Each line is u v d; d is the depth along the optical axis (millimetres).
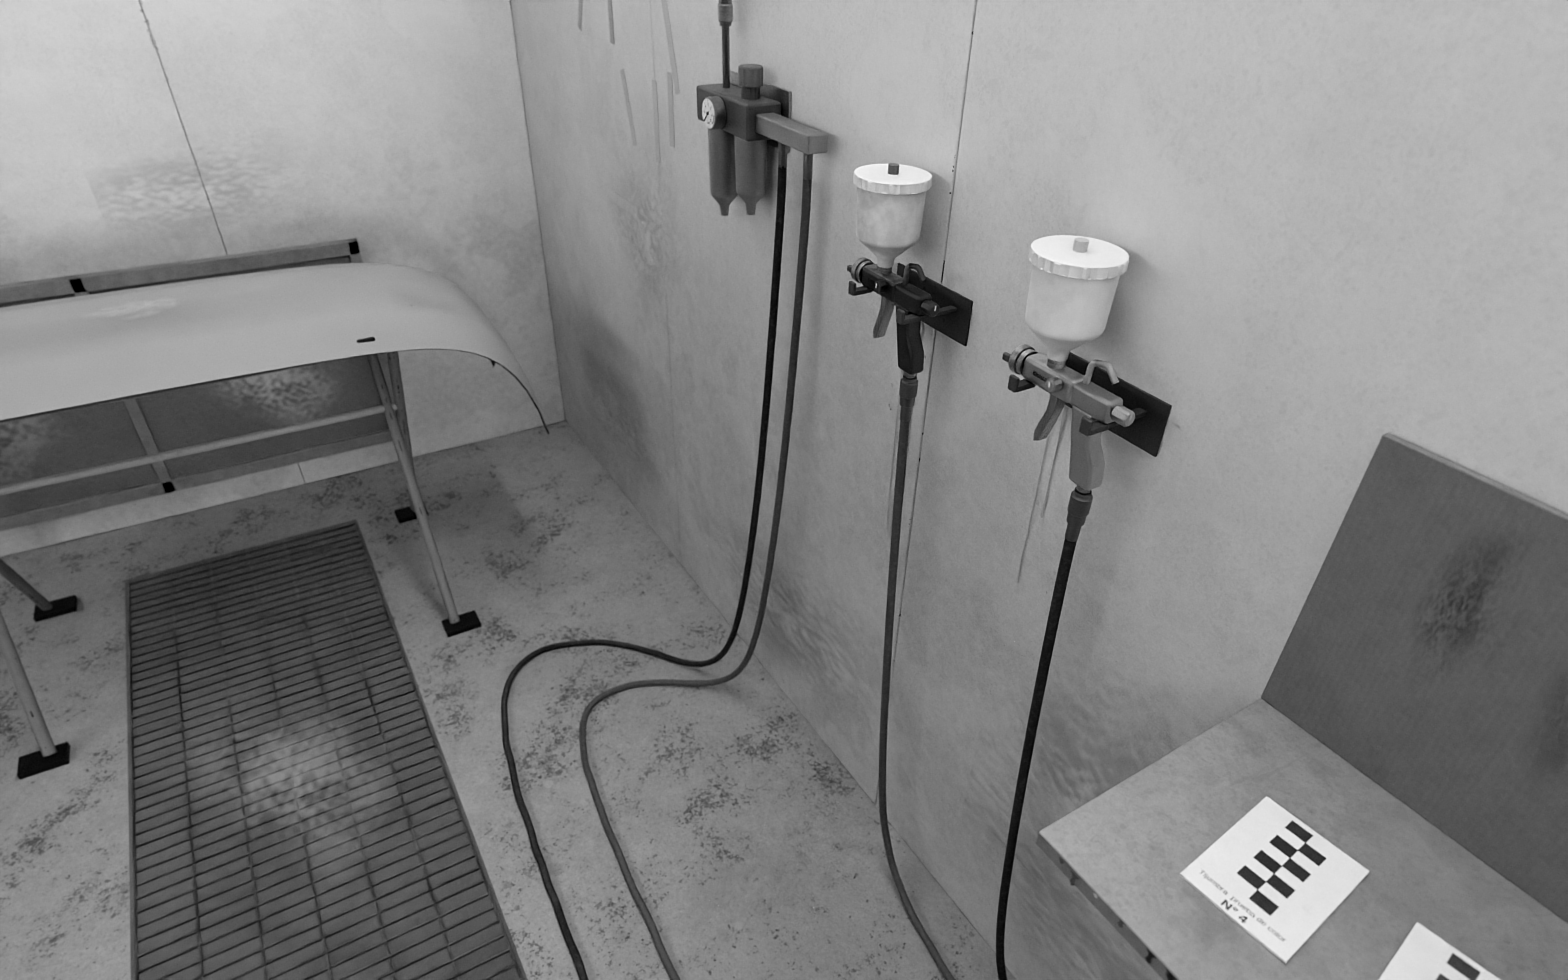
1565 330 702
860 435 1636
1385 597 872
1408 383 811
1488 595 792
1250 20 839
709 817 1987
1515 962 783
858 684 1927
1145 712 1214
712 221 1897
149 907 1764
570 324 2992
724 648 2235
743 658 2397
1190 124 919
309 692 2240
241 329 1918
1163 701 1180
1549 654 765
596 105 2263
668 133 1958
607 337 2701
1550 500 743
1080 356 1135
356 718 2178
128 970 1668
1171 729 1182
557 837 1931
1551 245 694
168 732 2122
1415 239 773
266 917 1756
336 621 2454
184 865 1839
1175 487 1066
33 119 2188
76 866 1835
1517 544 762
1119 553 1173
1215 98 889
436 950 1714
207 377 1868
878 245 1259
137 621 2426
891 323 1458
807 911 1813
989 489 1365
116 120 2269
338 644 2381
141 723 2141
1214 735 984
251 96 2388
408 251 2793
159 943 1710
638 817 1980
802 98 1491
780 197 1549
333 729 2144
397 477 3043
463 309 2193
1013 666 1439
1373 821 898
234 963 1684
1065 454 1207
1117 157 1005
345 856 1874
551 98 2532
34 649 2329
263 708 2193
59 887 1797
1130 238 1021
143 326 1886
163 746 2083
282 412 2814
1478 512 780
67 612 2440
